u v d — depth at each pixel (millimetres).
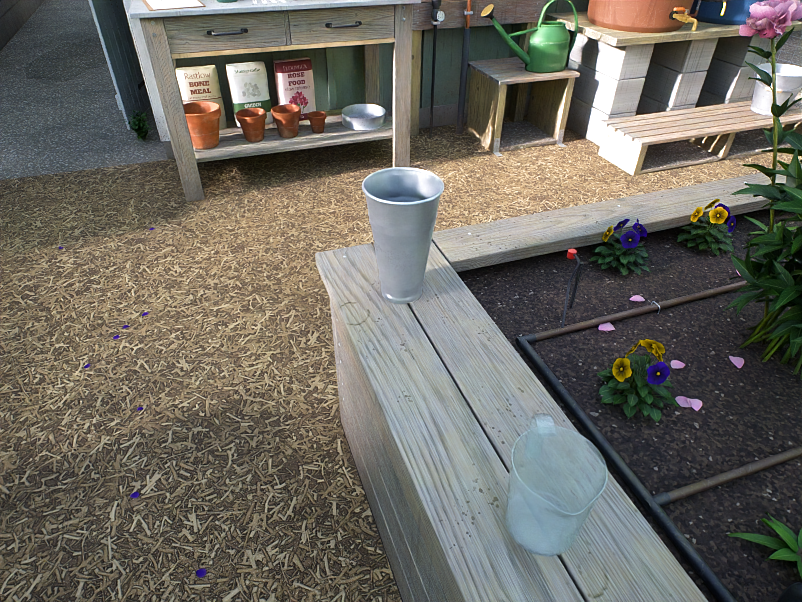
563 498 767
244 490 1450
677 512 850
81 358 1840
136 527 1365
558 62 3105
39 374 1779
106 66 4660
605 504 768
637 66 3090
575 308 1242
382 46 3186
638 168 3005
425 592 980
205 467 1505
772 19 908
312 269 2272
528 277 1338
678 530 802
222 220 2589
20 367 1804
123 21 3436
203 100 2857
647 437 961
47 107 3823
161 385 1746
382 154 3229
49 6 6761
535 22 3307
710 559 791
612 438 964
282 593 1242
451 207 2715
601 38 2982
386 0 2476
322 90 3233
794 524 833
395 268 1063
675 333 1183
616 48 3060
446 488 786
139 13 2187
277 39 2445
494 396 927
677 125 3097
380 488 1206
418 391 935
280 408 1675
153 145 3302
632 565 700
